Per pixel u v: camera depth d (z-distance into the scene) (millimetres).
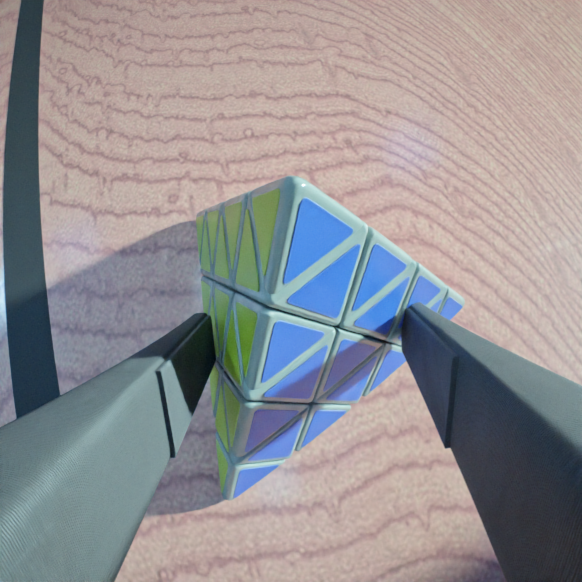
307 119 168
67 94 196
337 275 80
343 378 108
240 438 97
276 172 160
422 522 107
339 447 119
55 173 175
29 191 173
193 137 172
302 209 66
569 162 146
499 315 127
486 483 52
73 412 56
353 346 99
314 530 111
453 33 182
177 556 112
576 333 120
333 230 73
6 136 191
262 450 105
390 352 113
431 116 162
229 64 187
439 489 110
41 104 196
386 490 112
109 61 202
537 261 132
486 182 147
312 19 195
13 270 158
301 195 64
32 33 228
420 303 104
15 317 150
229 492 112
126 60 200
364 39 185
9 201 173
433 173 151
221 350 111
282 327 80
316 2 201
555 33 177
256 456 105
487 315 128
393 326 107
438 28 184
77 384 137
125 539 55
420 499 110
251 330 83
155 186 164
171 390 80
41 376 140
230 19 203
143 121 180
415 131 160
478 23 184
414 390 123
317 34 190
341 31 189
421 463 114
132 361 78
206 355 108
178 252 152
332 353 97
